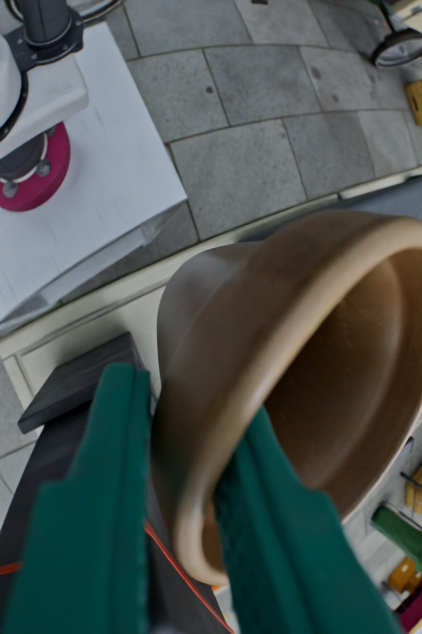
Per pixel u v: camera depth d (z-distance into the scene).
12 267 0.391
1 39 0.159
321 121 1.311
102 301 0.354
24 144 0.284
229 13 1.080
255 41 1.143
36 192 0.358
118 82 0.420
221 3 1.059
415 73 1.645
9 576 0.066
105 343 0.344
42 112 0.239
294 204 1.285
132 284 0.366
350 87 1.375
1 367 0.896
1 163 0.277
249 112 1.166
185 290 0.095
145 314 0.376
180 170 1.085
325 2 1.281
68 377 0.257
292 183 1.272
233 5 1.081
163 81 1.019
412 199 0.286
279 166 1.241
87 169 0.421
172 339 0.085
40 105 0.235
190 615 0.072
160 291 0.380
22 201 0.351
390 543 2.027
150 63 0.989
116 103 0.424
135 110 0.437
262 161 1.208
